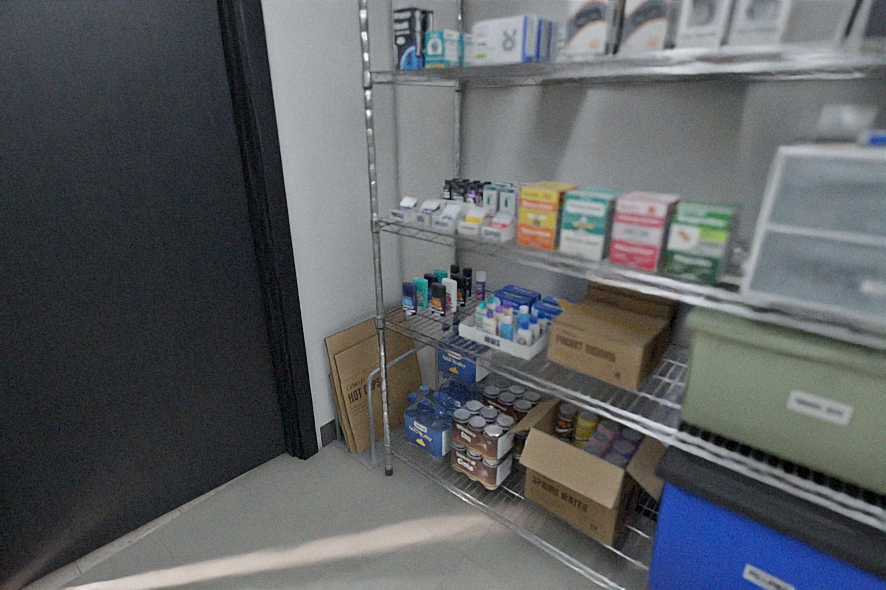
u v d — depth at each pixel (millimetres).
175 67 1330
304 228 1685
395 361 1856
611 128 1374
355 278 1935
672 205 990
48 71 1151
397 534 1610
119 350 1428
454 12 1587
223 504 1730
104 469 1492
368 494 1774
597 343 1213
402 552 1545
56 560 1467
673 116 1263
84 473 1454
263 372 1795
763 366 926
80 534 1495
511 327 1364
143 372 1493
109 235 1330
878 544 914
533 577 1464
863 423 854
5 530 1351
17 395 1284
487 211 1308
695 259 944
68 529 1467
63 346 1326
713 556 1114
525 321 1340
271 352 1795
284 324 1708
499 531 1621
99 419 1442
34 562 1426
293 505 1726
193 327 1564
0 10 1068
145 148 1333
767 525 988
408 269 2107
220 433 1739
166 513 1693
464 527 1636
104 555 1536
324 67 1590
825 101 1062
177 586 1437
